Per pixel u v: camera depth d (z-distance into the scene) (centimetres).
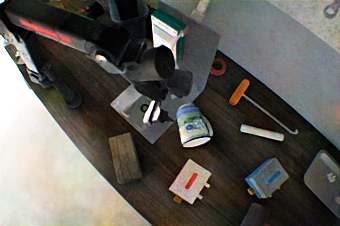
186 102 68.1
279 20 48.2
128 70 38.2
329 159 58.2
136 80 39.7
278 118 66.5
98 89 70.7
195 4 67.0
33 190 139.9
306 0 38.5
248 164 61.1
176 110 67.1
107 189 142.2
